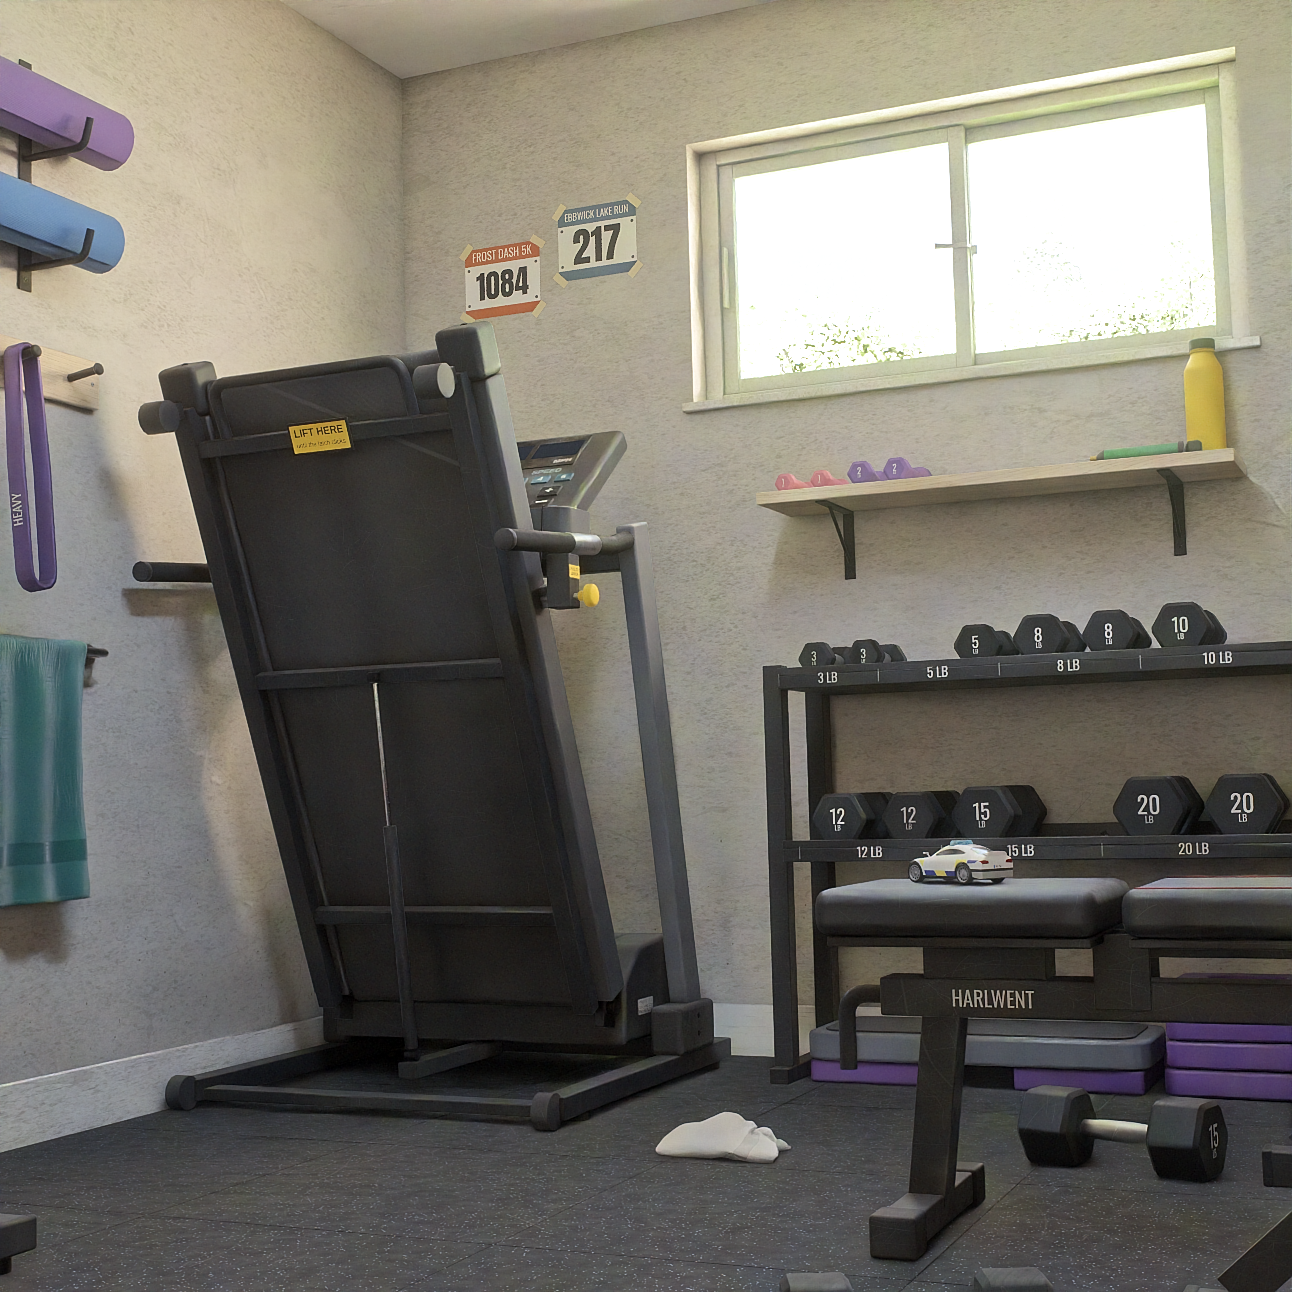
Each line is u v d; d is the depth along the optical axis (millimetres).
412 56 4416
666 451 4198
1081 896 2233
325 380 3354
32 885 3136
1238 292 3779
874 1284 2146
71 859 3228
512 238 4396
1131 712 3741
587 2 4139
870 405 4007
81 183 3456
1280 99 3696
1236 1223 2394
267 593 3552
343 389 3346
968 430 3915
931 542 3933
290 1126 3285
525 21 4232
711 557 4137
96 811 3398
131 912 3471
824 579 4025
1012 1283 1788
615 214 4286
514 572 3325
